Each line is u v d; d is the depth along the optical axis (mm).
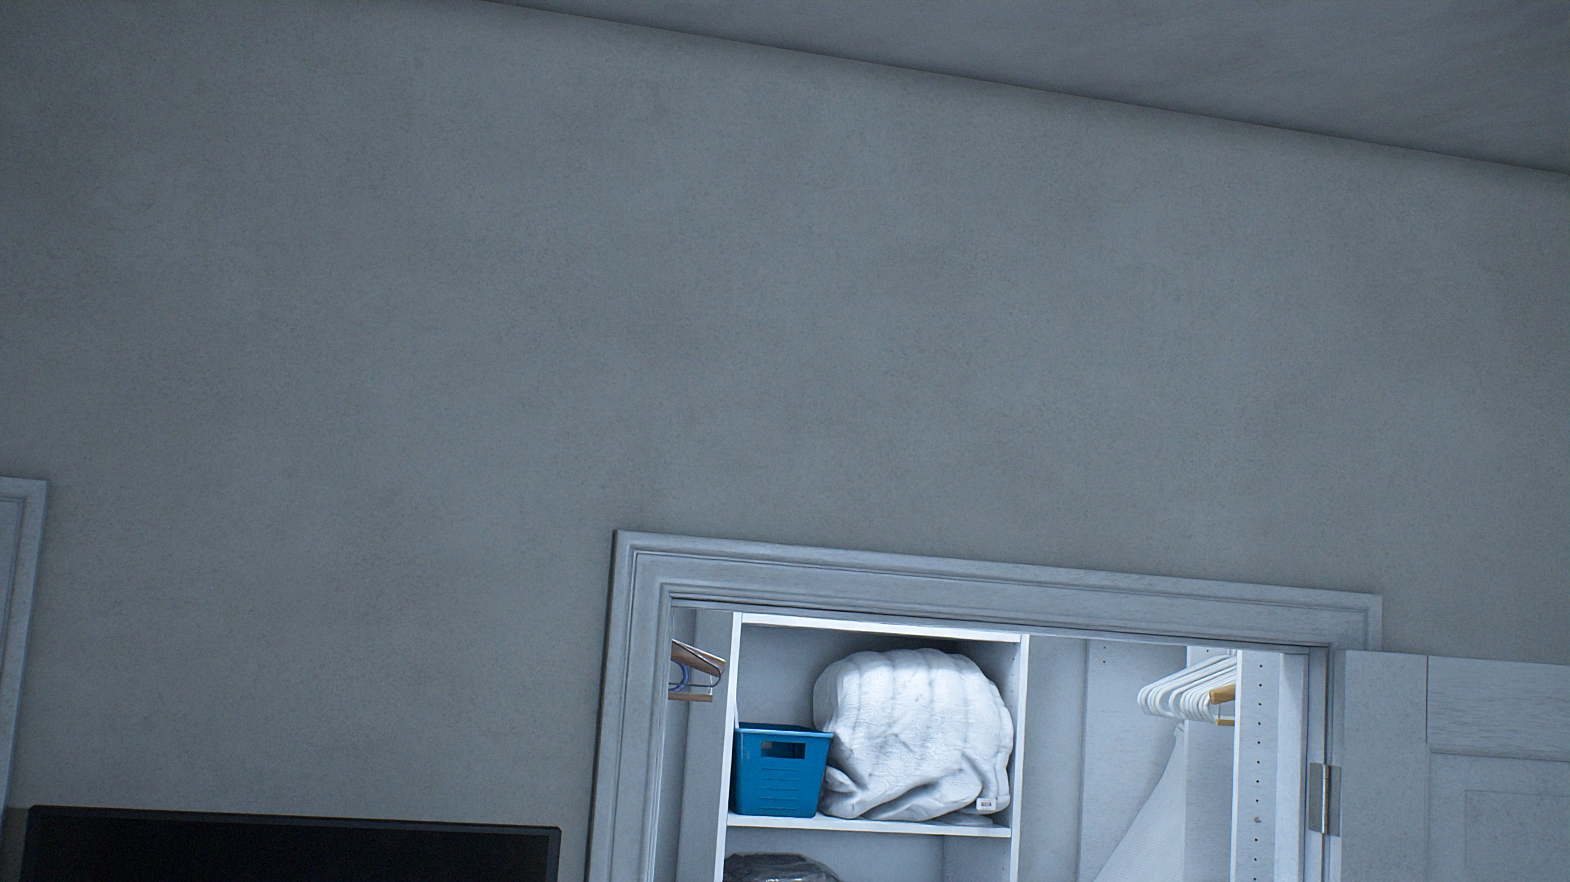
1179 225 2164
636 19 1990
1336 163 2235
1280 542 2146
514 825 1764
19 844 1733
